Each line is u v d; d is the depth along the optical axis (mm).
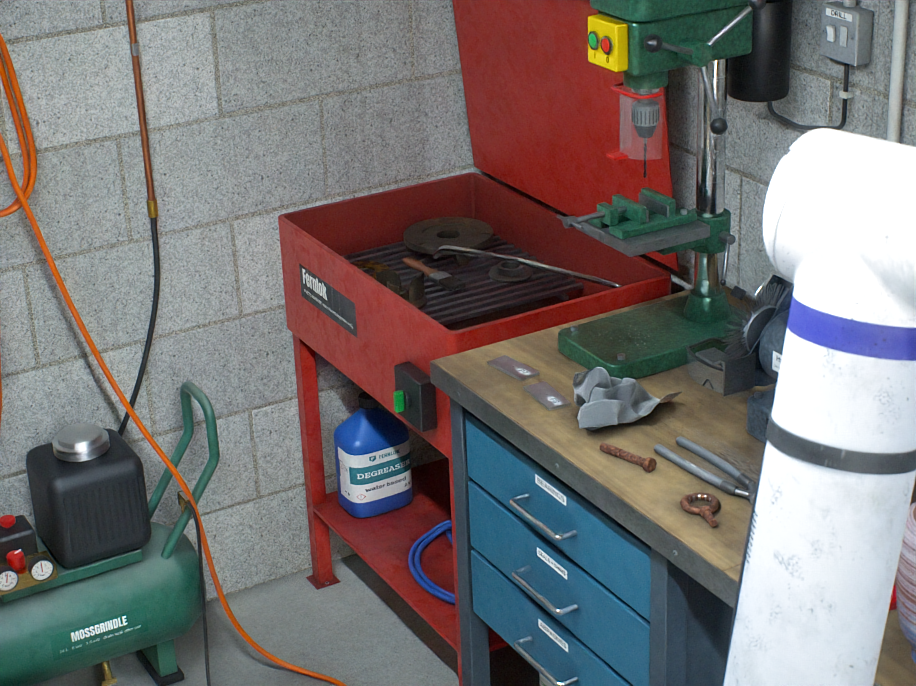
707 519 2364
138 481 3354
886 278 1231
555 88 3374
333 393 3857
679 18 2639
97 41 3301
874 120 2705
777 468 1310
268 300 3690
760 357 2566
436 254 3478
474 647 3107
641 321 2930
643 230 2752
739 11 2693
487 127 3687
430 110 3732
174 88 3414
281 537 3919
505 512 2860
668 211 2778
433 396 3093
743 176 3043
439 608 3438
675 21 2636
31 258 3382
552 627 2807
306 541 3959
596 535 2604
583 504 2617
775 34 2752
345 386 3868
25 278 3393
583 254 3458
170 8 3352
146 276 3523
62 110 3312
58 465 3321
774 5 2732
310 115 3587
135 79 3345
